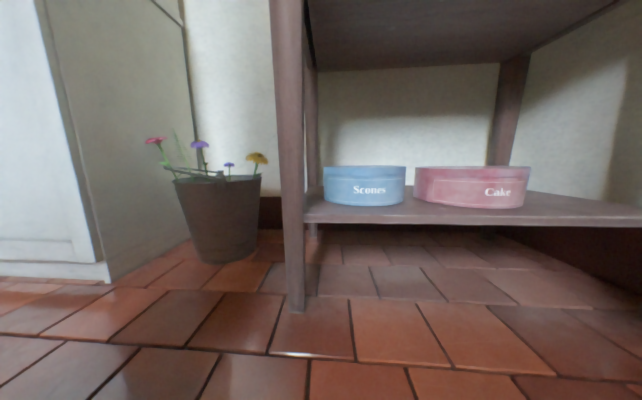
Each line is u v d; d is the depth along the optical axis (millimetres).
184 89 802
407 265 604
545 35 529
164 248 706
